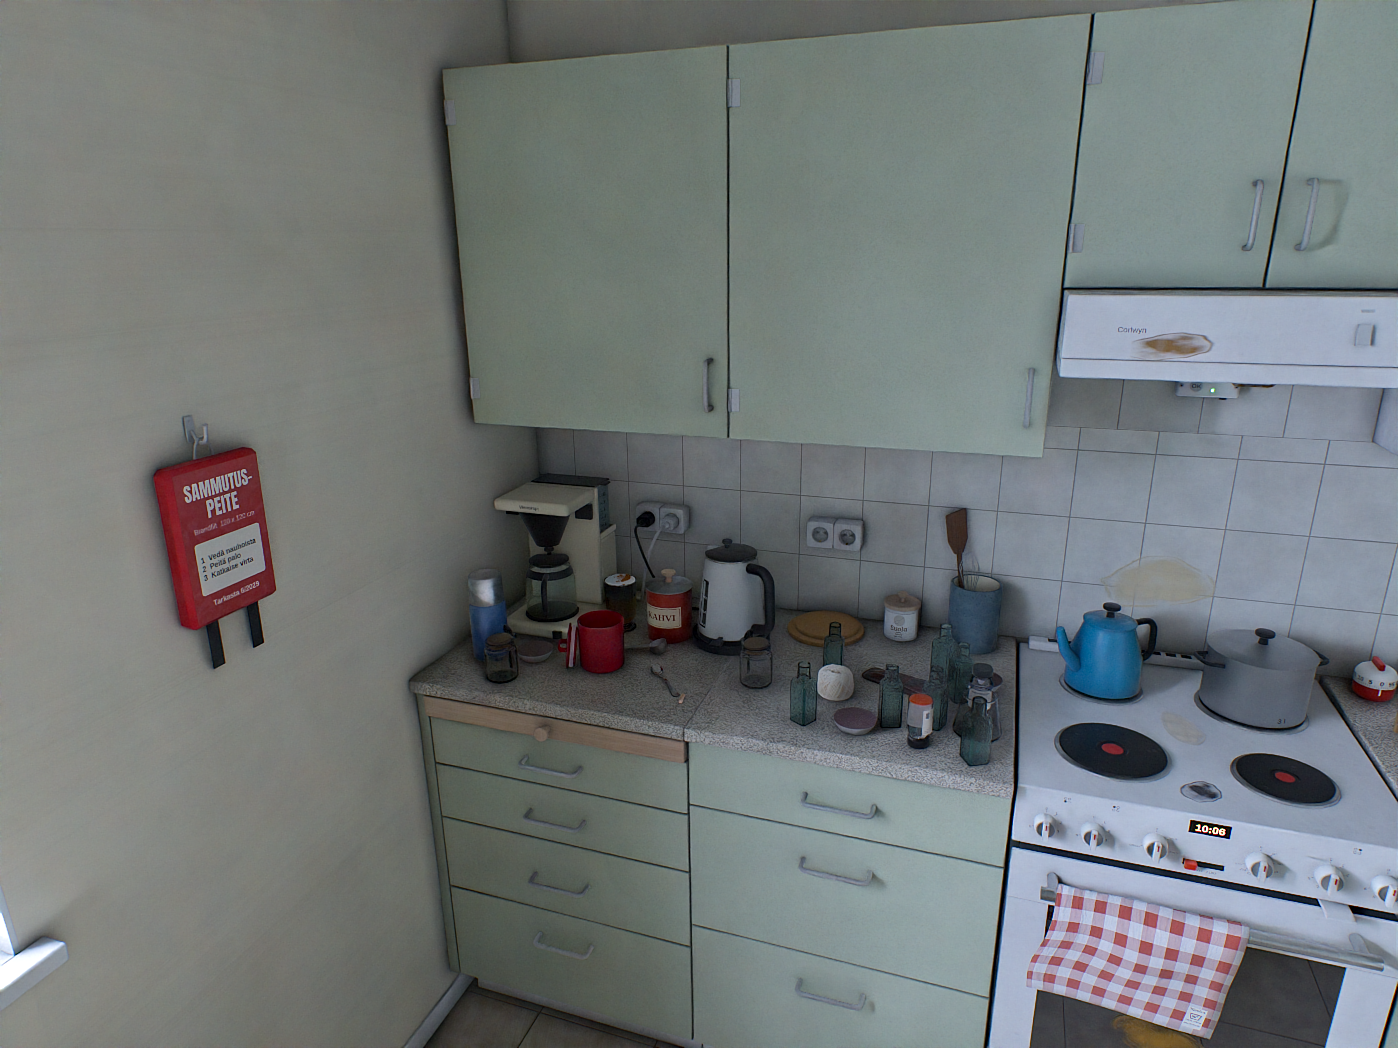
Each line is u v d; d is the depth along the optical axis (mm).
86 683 1213
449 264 1898
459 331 1954
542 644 1996
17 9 1055
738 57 1574
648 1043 2068
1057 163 1459
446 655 1998
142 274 1236
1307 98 1326
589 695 1813
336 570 1656
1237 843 1419
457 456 1990
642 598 2260
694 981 1898
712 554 1968
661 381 1805
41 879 1178
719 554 1963
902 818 1611
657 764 1759
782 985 1820
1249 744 1623
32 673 1143
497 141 1770
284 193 1459
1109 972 1457
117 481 1229
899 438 1679
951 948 1658
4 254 1066
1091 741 1624
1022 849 1545
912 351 1624
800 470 2103
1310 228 1341
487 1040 2080
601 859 1883
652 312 1768
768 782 1685
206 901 1440
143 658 1292
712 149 1636
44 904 1185
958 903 1625
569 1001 2045
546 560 2058
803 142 1580
